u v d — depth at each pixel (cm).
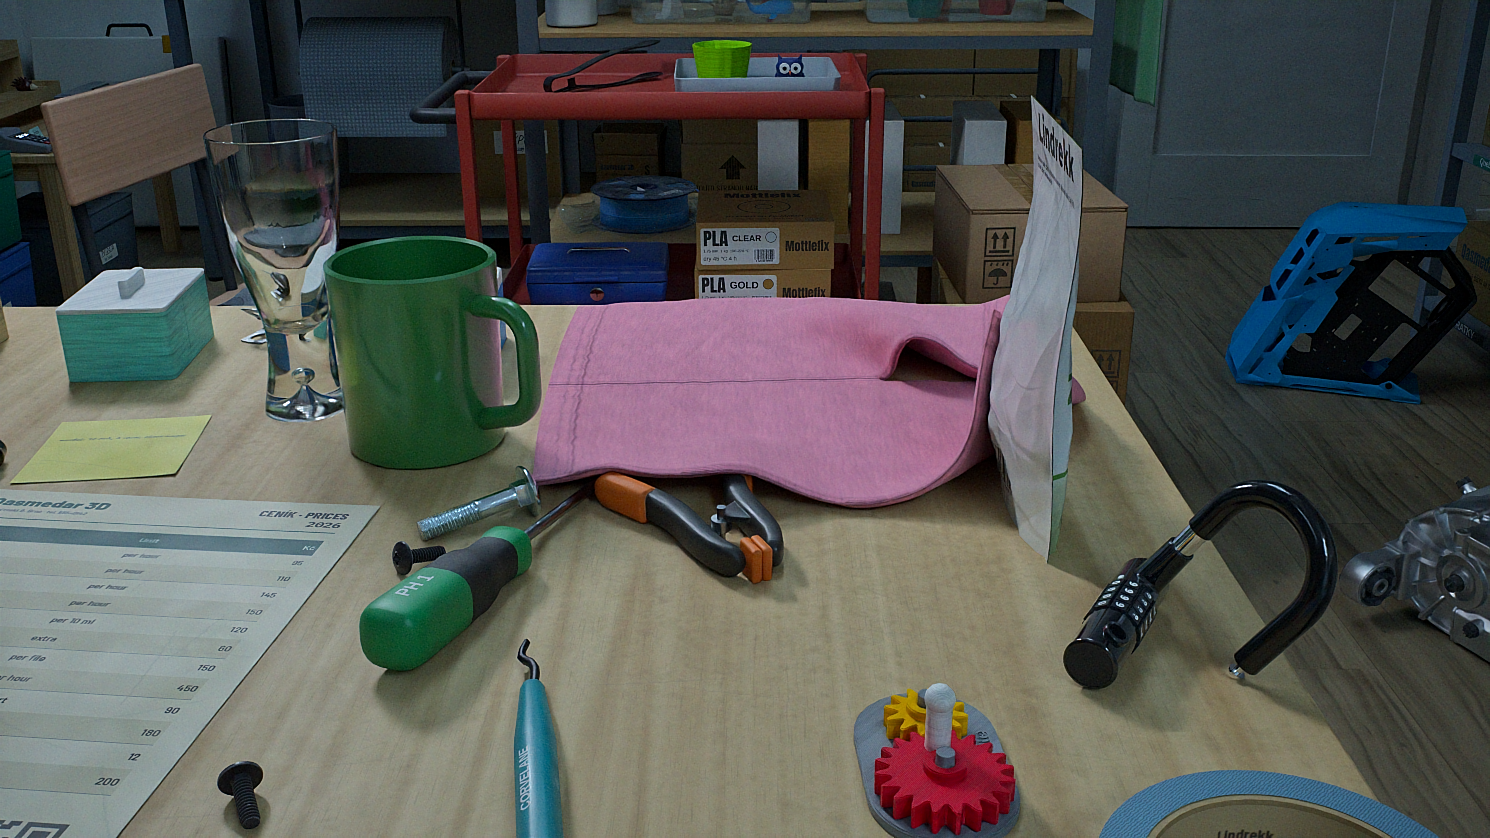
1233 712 49.2
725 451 65.0
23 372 81.2
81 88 405.6
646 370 79.8
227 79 451.5
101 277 83.9
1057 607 55.9
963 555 60.0
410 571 59.0
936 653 52.8
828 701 49.9
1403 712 205.2
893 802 43.1
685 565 59.3
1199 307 381.1
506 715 49.3
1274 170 448.5
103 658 52.7
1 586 57.8
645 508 62.3
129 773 46.2
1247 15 432.3
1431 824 182.0
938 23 246.1
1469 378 330.6
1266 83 439.8
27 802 44.8
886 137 254.9
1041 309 57.2
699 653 52.9
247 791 44.2
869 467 67.3
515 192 237.1
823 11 263.7
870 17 254.7
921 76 443.3
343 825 43.8
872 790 44.6
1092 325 213.6
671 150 465.2
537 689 48.7
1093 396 76.9
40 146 360.6
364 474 68.0
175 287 82.0
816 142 255.4
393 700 50.1
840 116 197.3
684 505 61.2
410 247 71.7
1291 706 49.5
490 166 429.9
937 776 43.6
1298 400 318.3
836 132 254.6
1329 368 321.8
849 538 61.5
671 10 250.0
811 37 237.3
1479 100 456.6
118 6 448.7
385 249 71.2
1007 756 46.9
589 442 70.4
